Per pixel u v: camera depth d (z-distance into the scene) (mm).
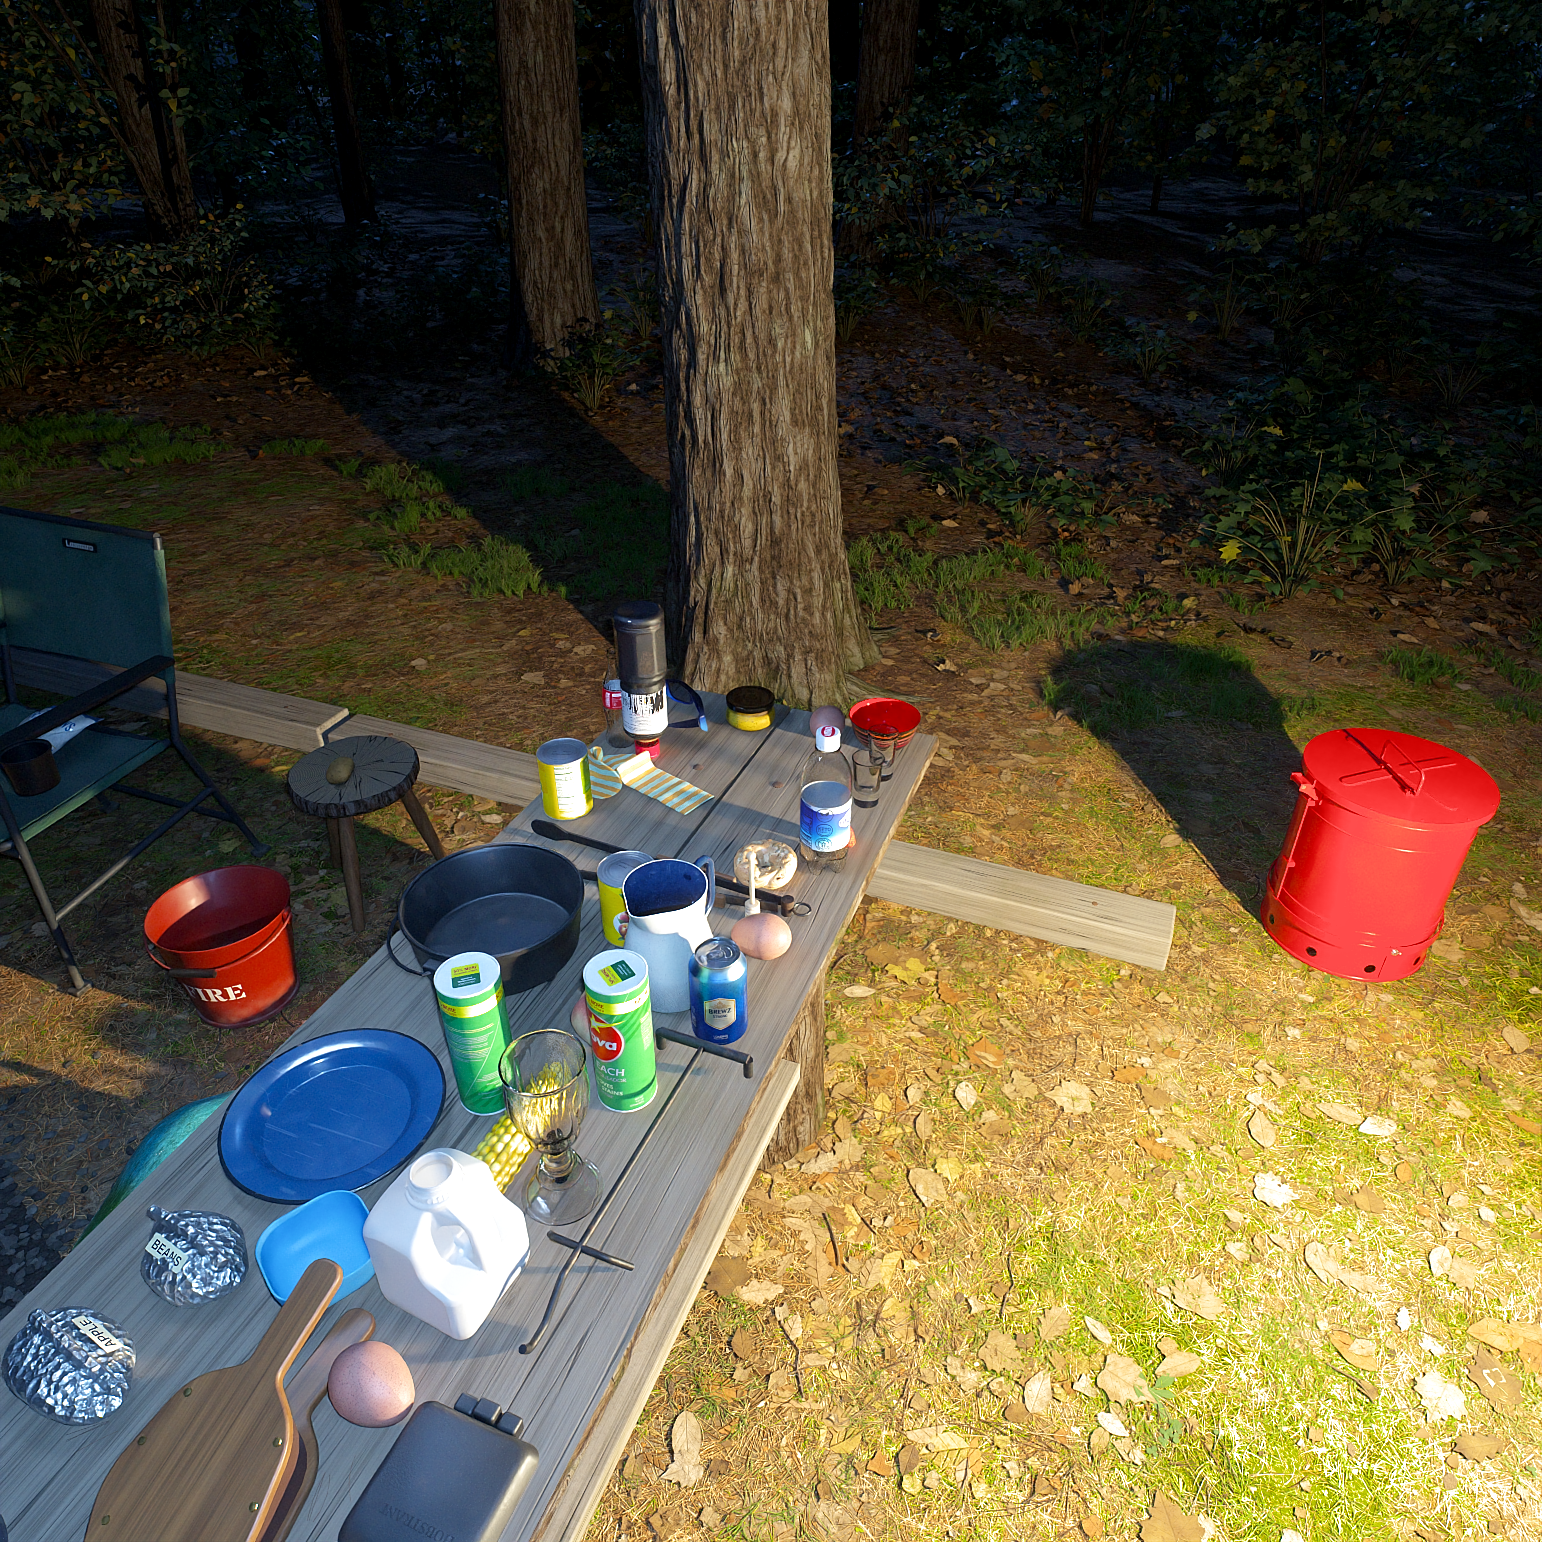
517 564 4436
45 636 2628
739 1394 1685
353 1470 879
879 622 4061
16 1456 888
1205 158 13626
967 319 8213
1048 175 14976
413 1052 1229
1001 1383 1696
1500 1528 1528
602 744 1834
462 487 5403
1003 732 3380
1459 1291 1826
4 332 6791
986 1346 1747
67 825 2967
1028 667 3753
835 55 13589
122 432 6156
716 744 1833
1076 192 14743
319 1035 1278
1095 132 11573
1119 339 7583
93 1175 2021
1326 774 2352
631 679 1689
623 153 16153
